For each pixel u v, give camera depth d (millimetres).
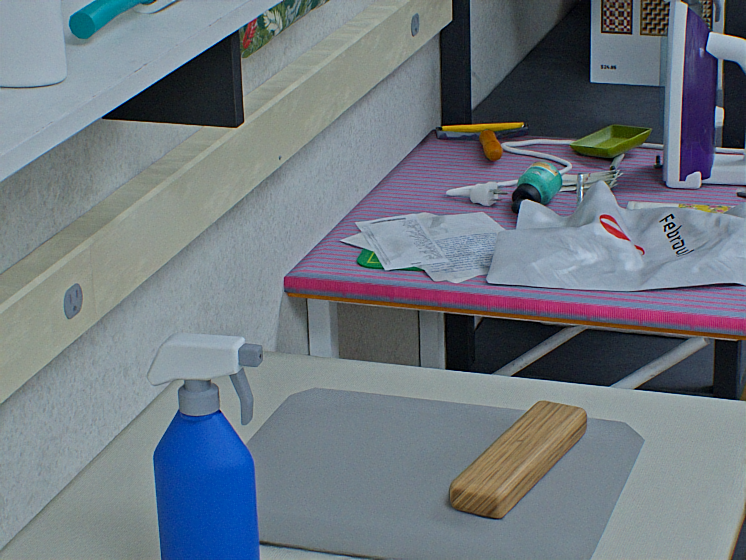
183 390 1586
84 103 1460
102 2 1623
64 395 1853
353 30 2477
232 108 1821
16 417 1766
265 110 2170
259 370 2096
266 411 1999
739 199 2582
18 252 1742
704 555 1698
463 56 2918
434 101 2931
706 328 2233
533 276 2317
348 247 2460
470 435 1902
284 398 2027
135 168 1958
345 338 2632
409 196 2636
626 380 2374
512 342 3199
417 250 2429
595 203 2447
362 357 2709
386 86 2704
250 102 2188
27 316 1683
